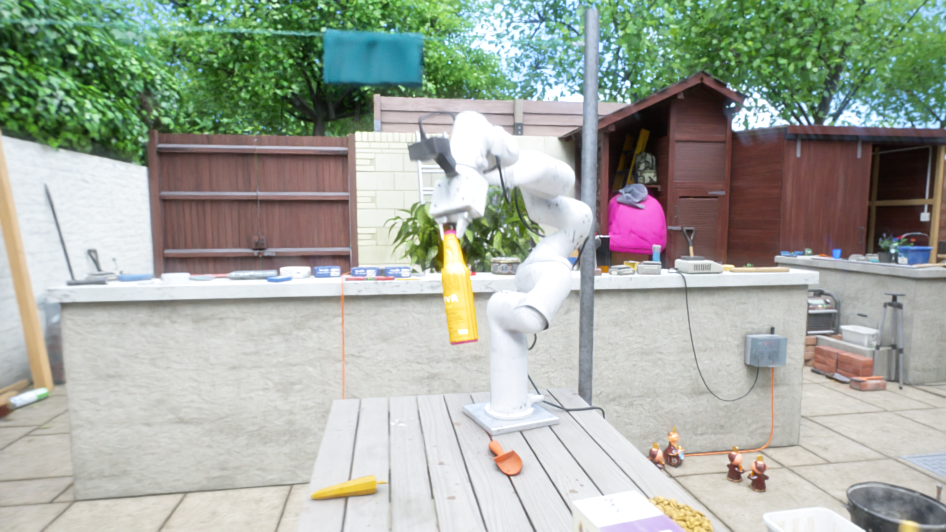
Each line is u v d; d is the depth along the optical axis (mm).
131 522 2256
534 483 1071
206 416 2485
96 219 5163
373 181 6674
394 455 1199
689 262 2775
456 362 2649
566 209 1410
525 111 7021
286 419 2545
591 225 1581
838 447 2974
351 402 1547
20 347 4065
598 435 1307
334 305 2526
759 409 2939
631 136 7052
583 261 1597
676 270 2896
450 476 1101
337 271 2685
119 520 2271
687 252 6423
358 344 2562
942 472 2680
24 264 3853
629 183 6692
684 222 6376
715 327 2849
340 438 1293
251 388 2506
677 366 2838
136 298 2357
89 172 5055
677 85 5982
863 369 4054
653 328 2793
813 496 2450
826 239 5717
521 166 1278
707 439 2909
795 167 5577
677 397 2856
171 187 6379
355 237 6710
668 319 2802
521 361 1372
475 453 1208
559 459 1177
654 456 2612
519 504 992
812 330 4637
